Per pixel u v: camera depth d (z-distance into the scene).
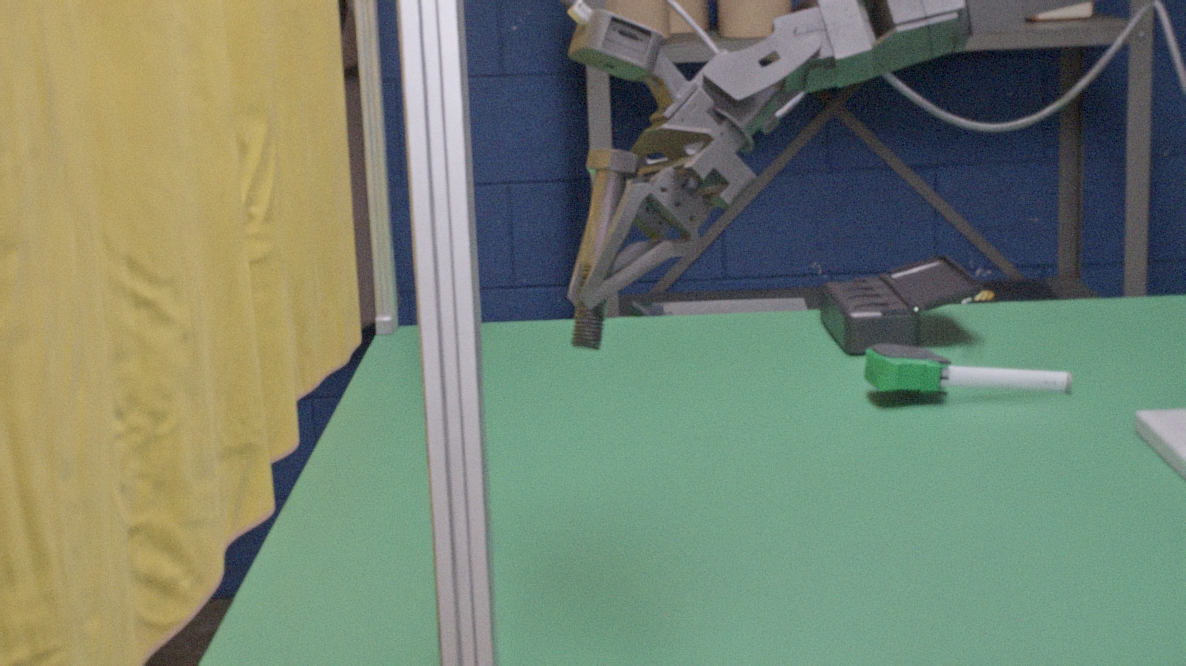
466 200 0.623
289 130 1.661
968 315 1.913
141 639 1.102
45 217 0.867
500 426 1.577
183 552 1.159
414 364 1.807
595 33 1.116
